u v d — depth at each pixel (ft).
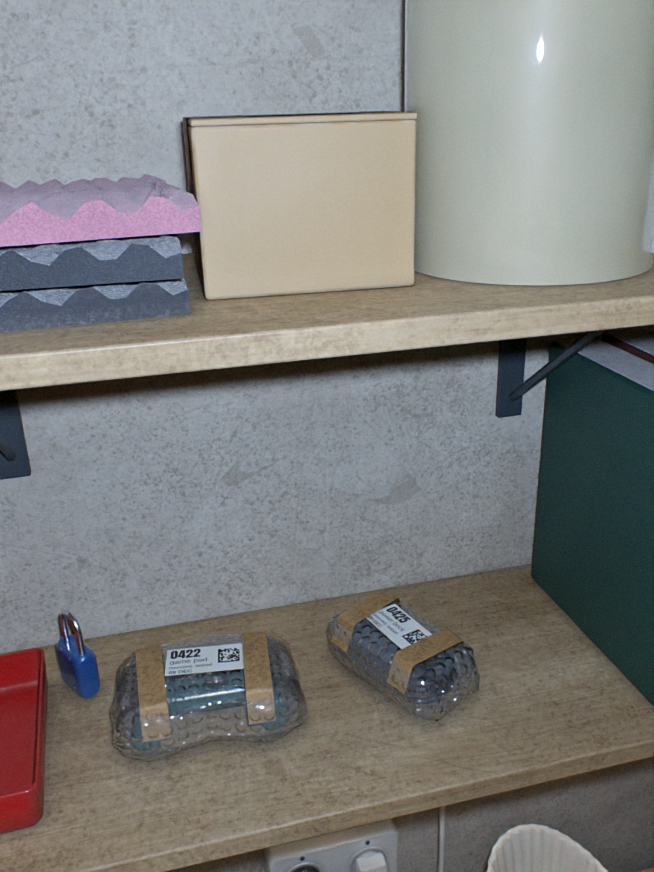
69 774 1.942
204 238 1.537
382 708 2.124
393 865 2.951
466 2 1.493
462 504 2.608
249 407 2.301
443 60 1.565
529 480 2.639
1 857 1.732
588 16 1.440
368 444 2.441
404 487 2.529
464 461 2.549
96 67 1.892
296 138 1.500
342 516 2.511
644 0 1.457
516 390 2.409
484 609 2.522
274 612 2.536
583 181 1.551
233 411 2.293
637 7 1.455
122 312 1.450
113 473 2.271
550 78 1.481
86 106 1.917
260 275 1.582
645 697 2.129
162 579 2.434
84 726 2.091
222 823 1.799
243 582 2.509
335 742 2.016
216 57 1.948
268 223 1.546
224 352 1.358
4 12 1.807
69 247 1.452
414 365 2.382
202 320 1.442
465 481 2.578
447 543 2.650
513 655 2.311
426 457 2.509
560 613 2.492
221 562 2.463
